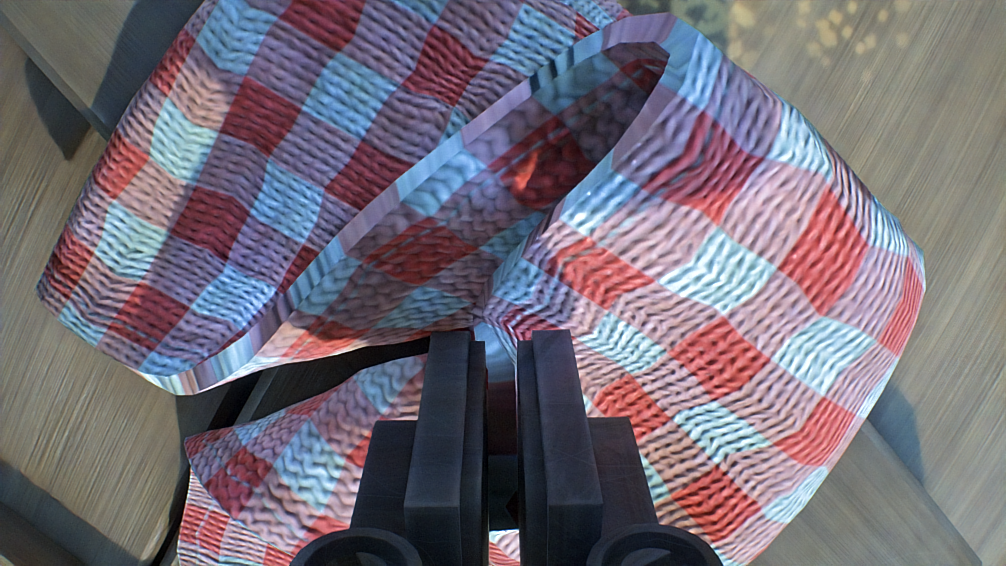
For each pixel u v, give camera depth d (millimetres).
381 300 113
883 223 99
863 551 164
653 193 89
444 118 127
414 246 107
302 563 67
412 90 125
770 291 98
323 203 132
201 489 178
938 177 184
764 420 112
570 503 71
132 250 133
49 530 183
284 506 134
